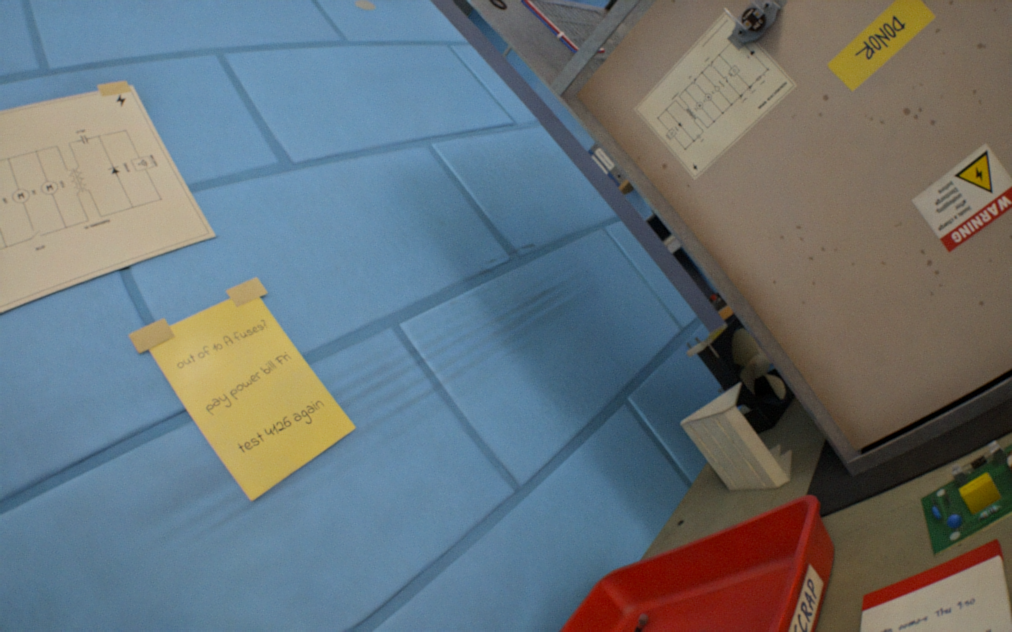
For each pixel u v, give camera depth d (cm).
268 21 65.9
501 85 89.0
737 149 37.3
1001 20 24.4
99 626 26.4
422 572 40.9
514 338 60.0
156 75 51.2
